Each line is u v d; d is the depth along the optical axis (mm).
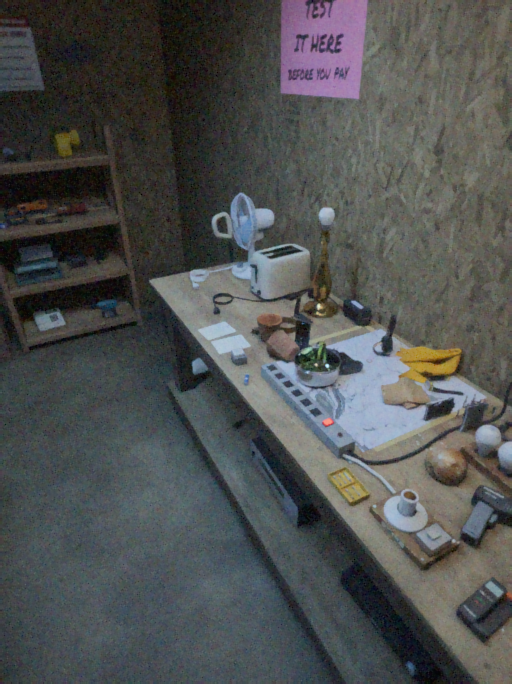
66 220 3124
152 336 3564
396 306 1758
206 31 2564
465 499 1100
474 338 1470
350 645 1419
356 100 1663
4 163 2810
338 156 1833
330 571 1627
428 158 1447
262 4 2025
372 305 1886
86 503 2207
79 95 3122
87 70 3078
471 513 1032
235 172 2700
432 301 1588
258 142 2370
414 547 972
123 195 3563
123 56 3137
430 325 1626
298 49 1881
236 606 1773
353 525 1044
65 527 2094
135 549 1991
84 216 3200
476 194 1330
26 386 3033
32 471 2389
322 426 1269
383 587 1002
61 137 2953
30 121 3061
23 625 1728
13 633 1704
